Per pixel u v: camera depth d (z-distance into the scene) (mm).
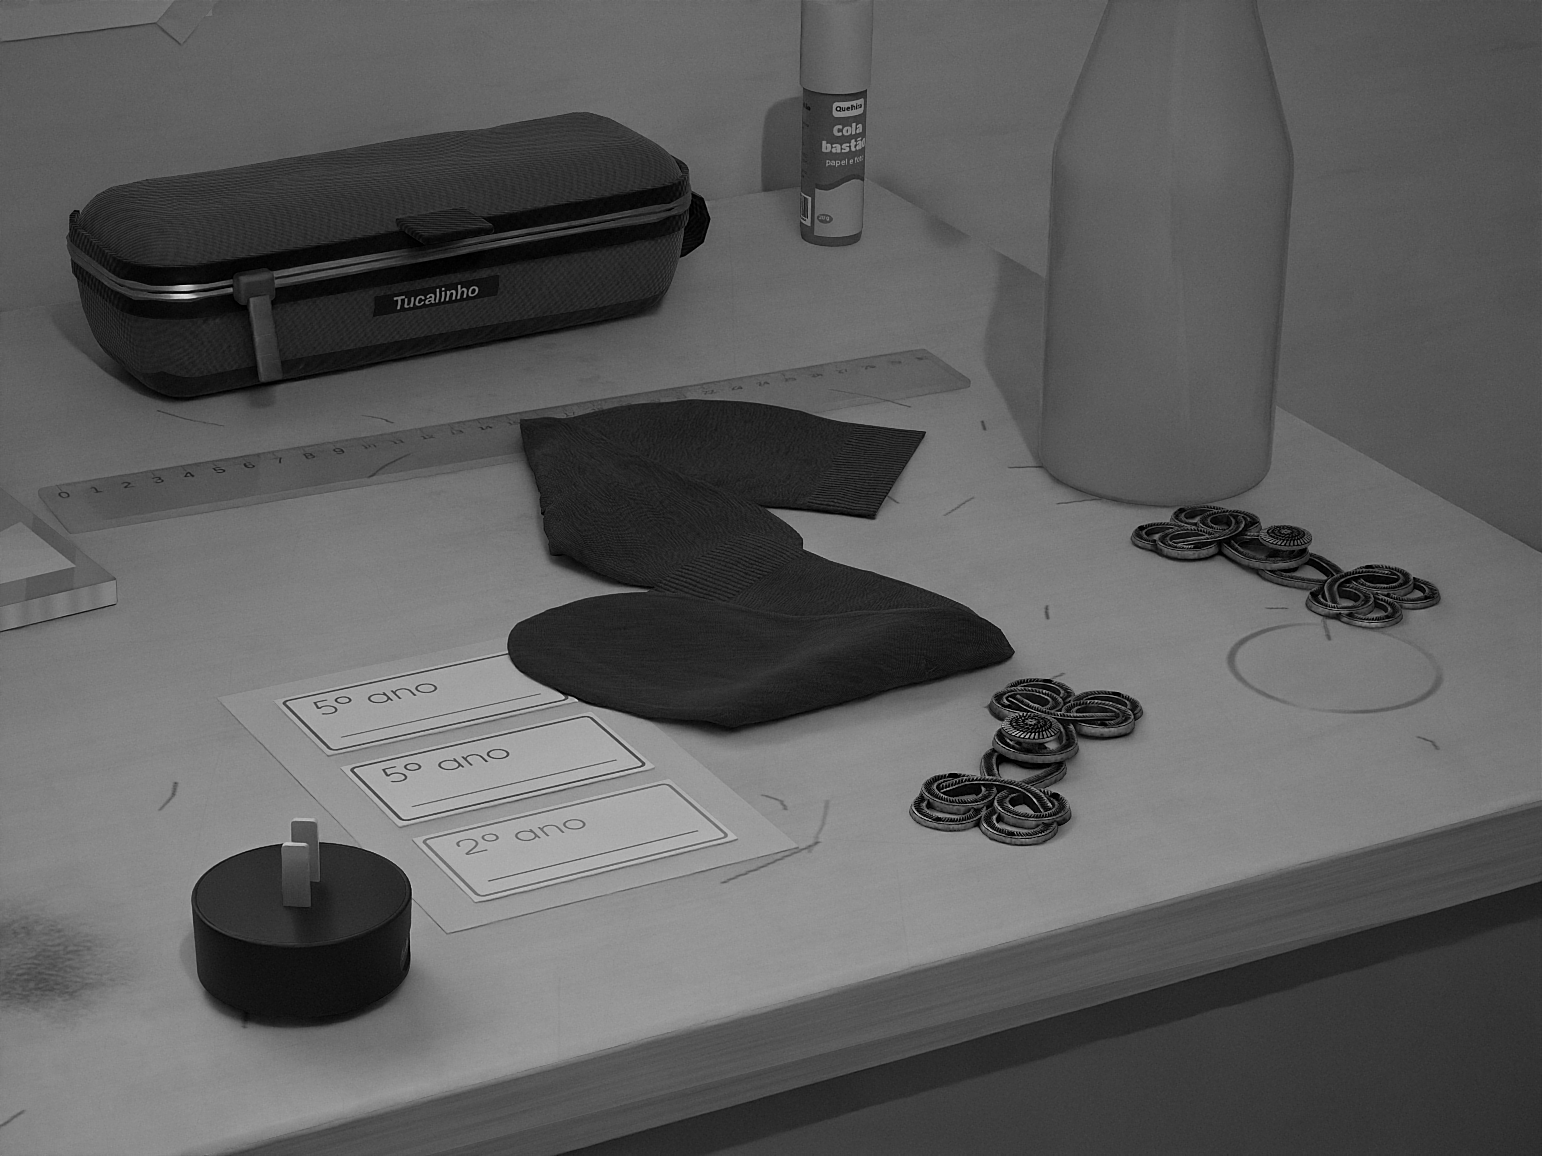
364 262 1291
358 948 921
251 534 1195
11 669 1104
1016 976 978
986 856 1014
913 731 1080
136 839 1013
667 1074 934
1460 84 1687
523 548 1189
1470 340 1745
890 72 1540
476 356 1338
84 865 999
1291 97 1644
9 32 1353
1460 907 1073
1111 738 1079
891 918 983
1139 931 994
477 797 1036
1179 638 1140
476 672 1106
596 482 1206
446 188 1312
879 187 1513
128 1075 907
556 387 1313
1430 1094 1094
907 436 1272
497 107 1459
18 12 1352
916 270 1427
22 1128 886
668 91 1493
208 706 1085
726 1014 941
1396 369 1729
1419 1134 1098
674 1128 962
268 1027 928
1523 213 1733
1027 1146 1024
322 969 919
